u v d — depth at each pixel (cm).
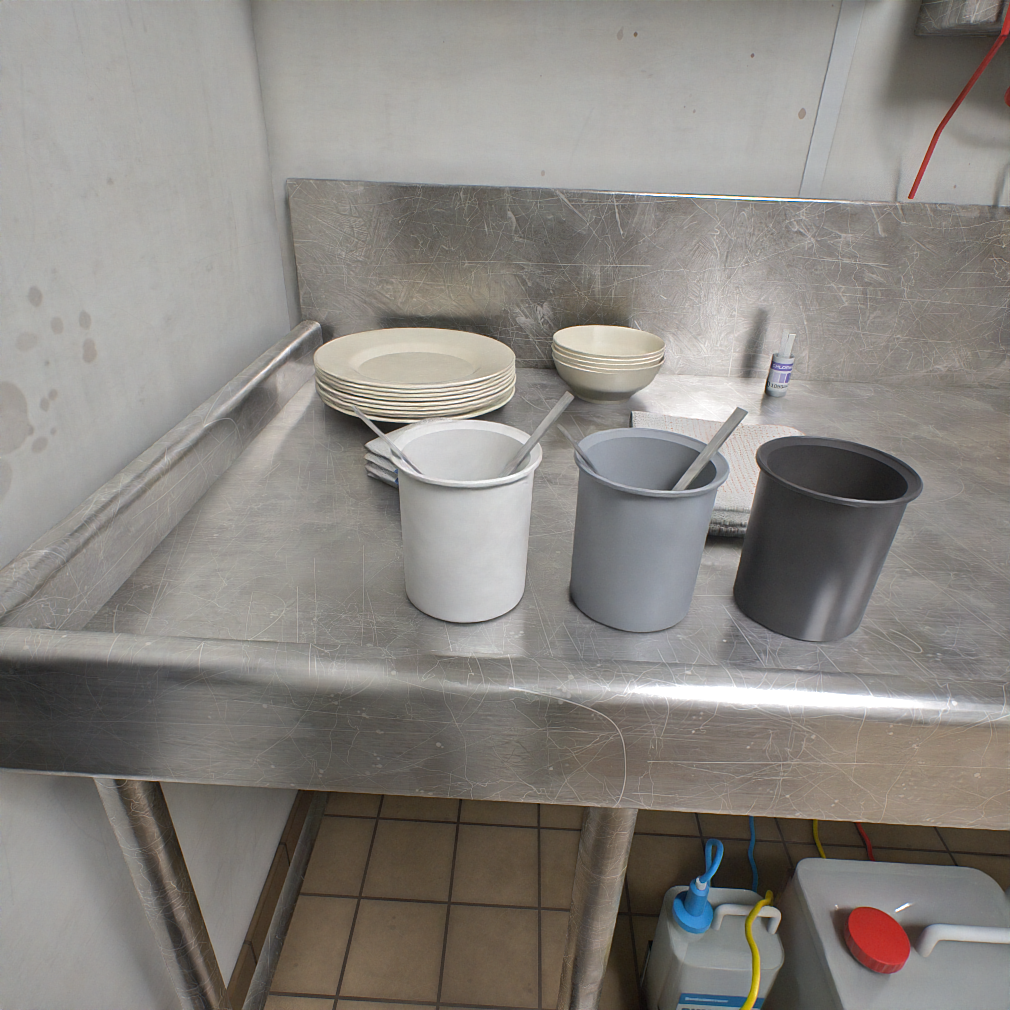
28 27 48.8
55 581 45.1
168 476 59.0
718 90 88.4
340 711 37.4
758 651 48.4
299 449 75.7
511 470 49.1
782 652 48.4
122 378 62.4
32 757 40.3
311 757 39.3
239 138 84.7
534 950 112.6
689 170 93.1
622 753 38.1
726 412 90.2
